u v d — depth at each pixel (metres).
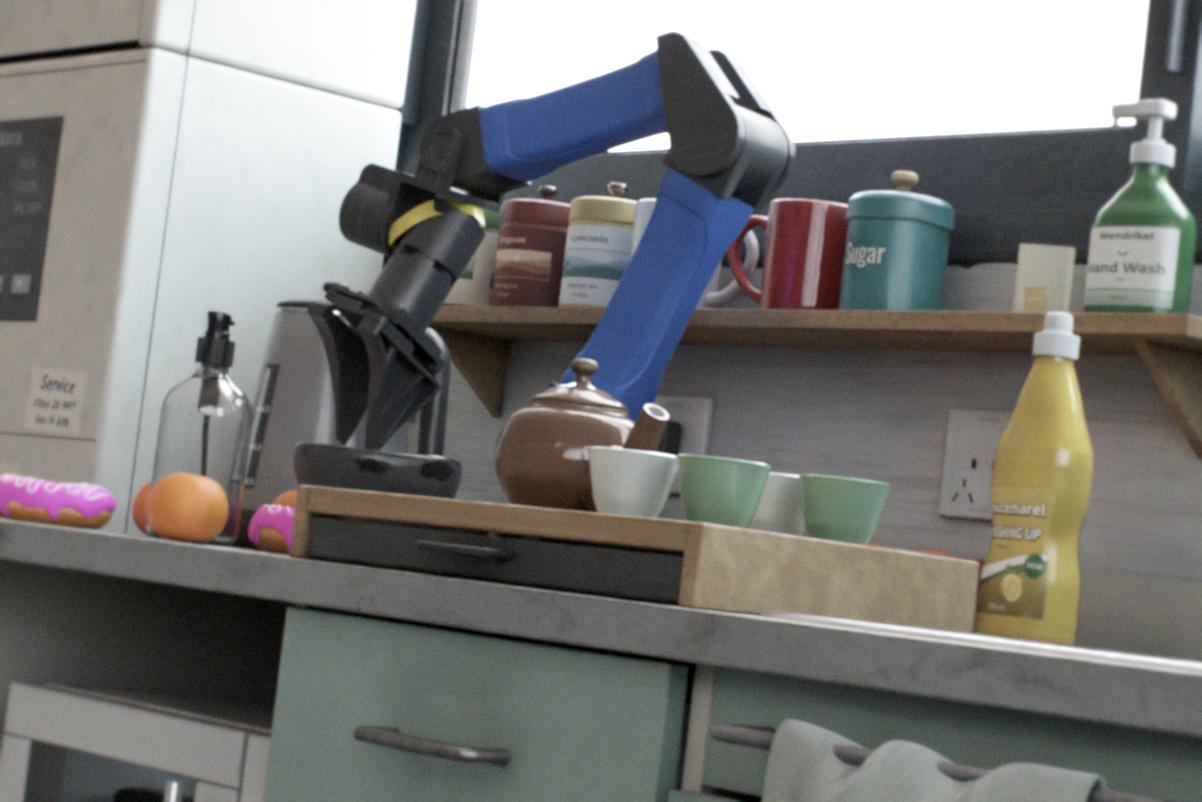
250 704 2.339
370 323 2.191
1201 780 1.323
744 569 1.602
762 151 2.110
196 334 2.569
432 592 1.725
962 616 1.735
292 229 2.639
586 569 1.649
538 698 1.657
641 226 2.332
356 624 1.799
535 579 1.682
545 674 1.656
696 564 1.578
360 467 1.952
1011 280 2.162
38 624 2.326
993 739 1.420
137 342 2.525
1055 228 2.139
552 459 1.828
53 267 2.602
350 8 2.678
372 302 2.201
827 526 1.723
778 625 1.501
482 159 2.221
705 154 2.091
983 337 2.061
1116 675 1.330
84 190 2.579
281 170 2.628
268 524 2.085
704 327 2.245
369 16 2.694
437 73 2.766
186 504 2.016
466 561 1.733
